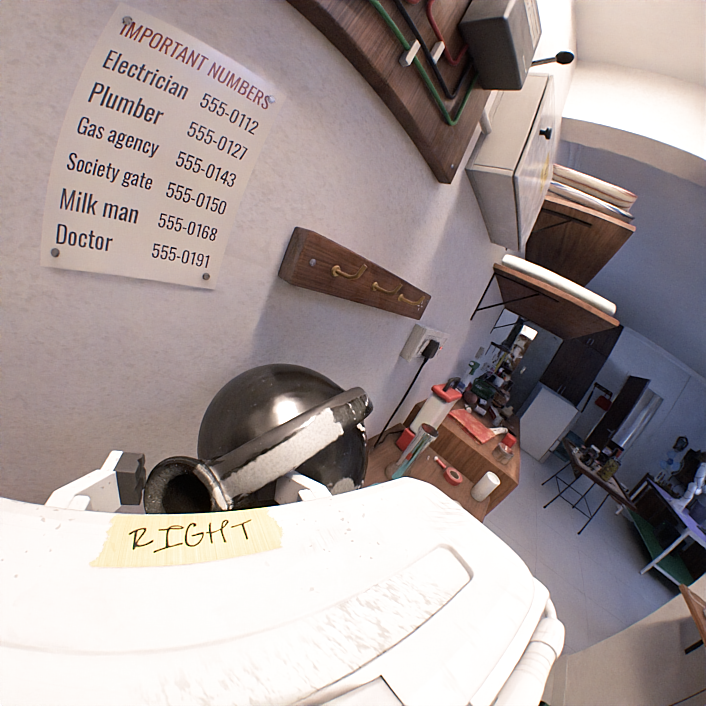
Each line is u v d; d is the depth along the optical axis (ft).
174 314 0.527
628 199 1.325
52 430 0.361
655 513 5.902
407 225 0.984
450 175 0.884
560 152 2.482
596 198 1.634
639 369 8.526
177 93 0.265
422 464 2.162
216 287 0.577
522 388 13.399
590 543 4.544
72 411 0.398
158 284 0.463
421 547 0.192
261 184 0.509
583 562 3.775
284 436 0.299
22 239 0.197
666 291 4.342
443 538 0.207
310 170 0.571
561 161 2.787
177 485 0.275
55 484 0.388
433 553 0.192
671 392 7.031
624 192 1.318
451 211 1.168
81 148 0.206
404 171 0.794
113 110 0.207
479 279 2.139
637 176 2.406
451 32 0.428
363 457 0.548
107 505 0.173
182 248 0.460
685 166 0.955
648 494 6.496
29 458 0.311
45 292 0.272
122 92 0.197
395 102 0.539
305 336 0.919
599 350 10.214
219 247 0.523
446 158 0.806
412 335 1.588
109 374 0.454
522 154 0.834
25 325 0.255
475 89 0.664
